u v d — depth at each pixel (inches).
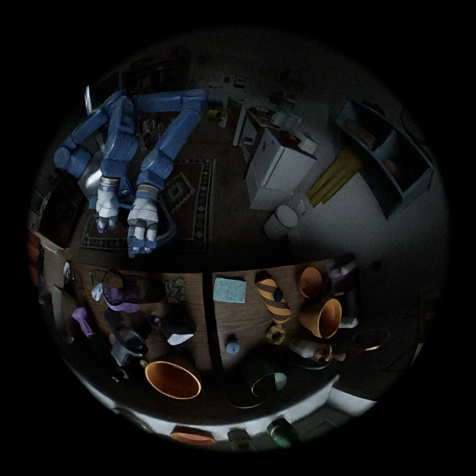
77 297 5.98
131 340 7.19
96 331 5.71
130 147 5.52
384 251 14.87
